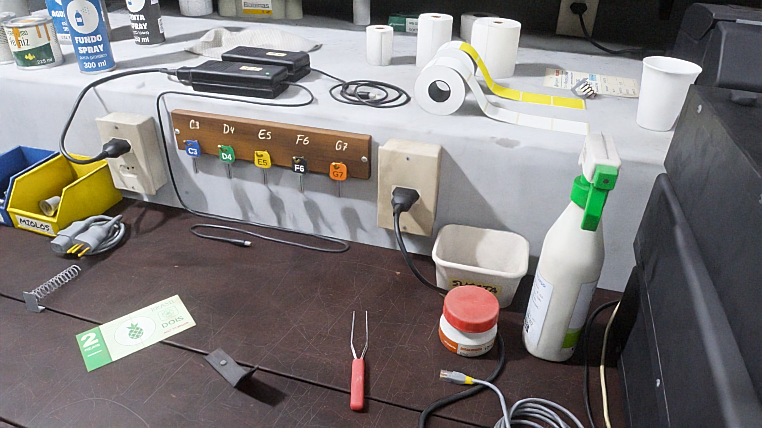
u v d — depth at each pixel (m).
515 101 0.715
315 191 0.719
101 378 0.517
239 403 0.499
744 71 0.586
